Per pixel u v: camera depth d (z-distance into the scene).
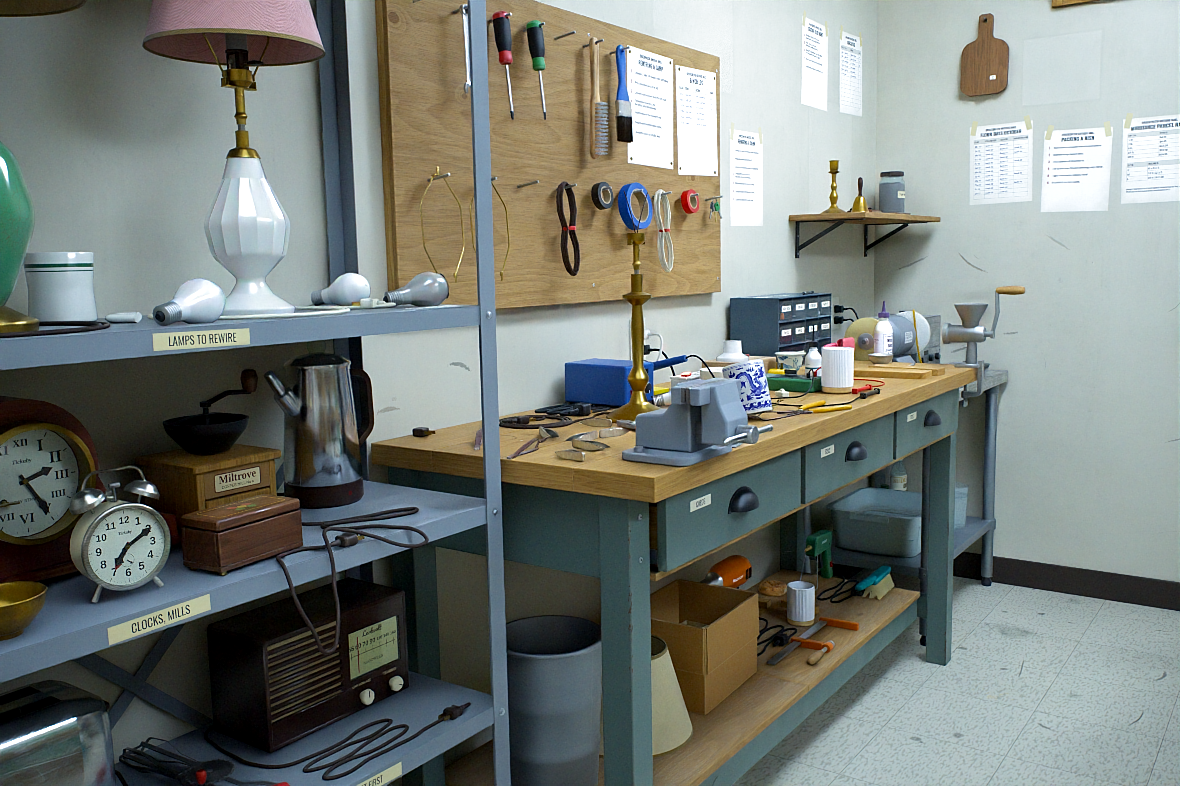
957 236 3.825
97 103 1.477
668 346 2.796
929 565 3.096
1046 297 3.671
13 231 1.146
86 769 1.311
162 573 1.331
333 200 1.819
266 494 1.445
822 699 2.556
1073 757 2.529
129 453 1.546
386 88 1.893
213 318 1.285
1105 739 2.619
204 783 1.428
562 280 2.344
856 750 2.588
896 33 3.869
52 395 1.448
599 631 2.013
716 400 1.641
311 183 1.793
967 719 2.747
